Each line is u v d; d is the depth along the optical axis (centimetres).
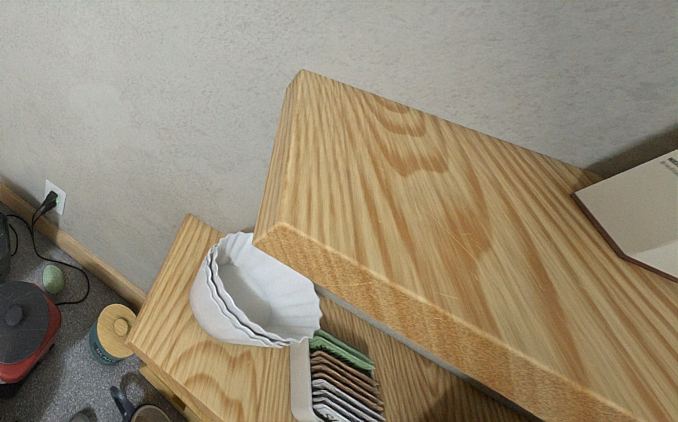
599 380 10.4
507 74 21.8
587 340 11.5
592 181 20.6
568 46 19.7
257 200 40.2
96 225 70.4
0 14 51.8
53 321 55.6
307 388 30.3
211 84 35.6
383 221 14.8
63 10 43.1
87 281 80.8
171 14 34.1
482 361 11.7
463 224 15.5
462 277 12.9
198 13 32.3
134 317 64.6
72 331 71.6
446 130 23.3
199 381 32.0
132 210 58.6
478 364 11.8
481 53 22.0
